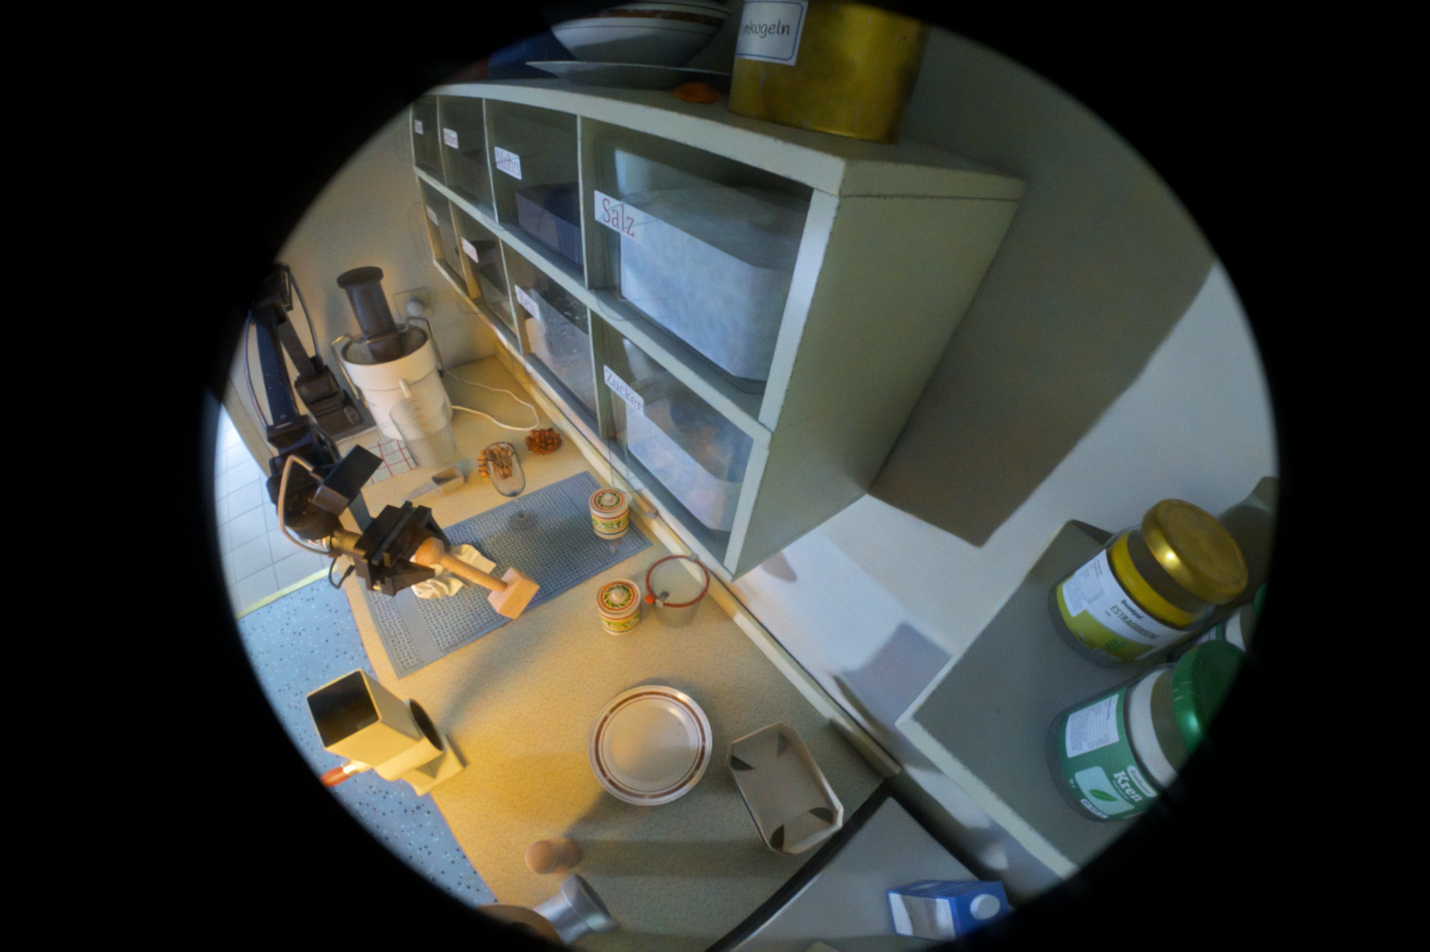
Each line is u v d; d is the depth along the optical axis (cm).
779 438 25.7
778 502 32.5
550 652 76.8
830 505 41.7
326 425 98.2
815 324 20.4
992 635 24.7
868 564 52.8
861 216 17.3
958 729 20.8
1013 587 28.2
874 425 34.8
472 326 125.0
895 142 22.5
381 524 50.0
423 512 53.4
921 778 65.2
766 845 60.5
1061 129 21.9
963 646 25.4
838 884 58.5
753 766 67.7
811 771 67.4
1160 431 25.8
